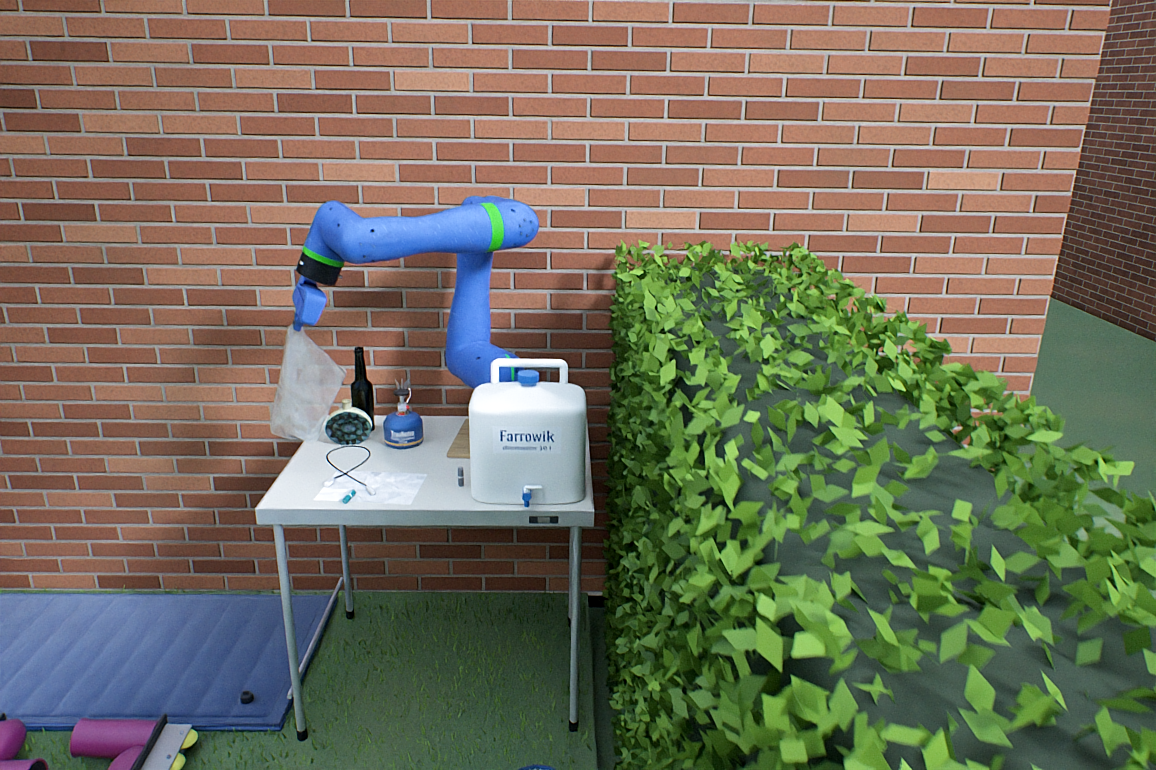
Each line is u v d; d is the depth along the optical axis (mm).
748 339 1564
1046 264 2542
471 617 2759
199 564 2846
